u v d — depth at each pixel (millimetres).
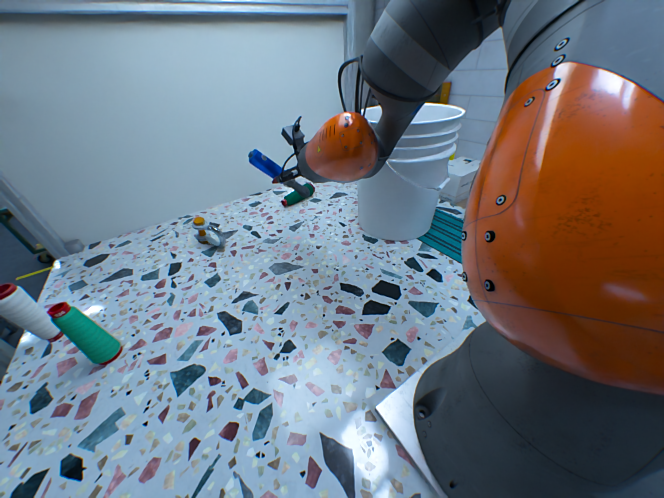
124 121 826
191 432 420
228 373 497
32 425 446
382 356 503
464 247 193
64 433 432
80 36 694
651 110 121
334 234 871
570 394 218
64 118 750
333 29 1050
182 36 807
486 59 1159
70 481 379
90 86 748
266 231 919
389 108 416
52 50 679
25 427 444
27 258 2497
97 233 931
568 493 234
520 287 143
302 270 730
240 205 1111
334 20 1036
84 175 835
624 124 124
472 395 279
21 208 762
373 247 795
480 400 267
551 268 130
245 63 936
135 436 421
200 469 380
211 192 1089
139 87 808
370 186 736
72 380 509
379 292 640
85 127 783
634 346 116
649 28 133
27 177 765
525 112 168
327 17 1016
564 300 126
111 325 616
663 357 113
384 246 795
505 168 164
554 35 174
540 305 135
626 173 118
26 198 785
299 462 378
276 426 418
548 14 184
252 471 373
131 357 541
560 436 217
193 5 766
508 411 243
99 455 403
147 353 546
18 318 521
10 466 400
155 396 471
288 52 998
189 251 850
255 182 1179
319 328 566
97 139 811
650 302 110
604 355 123
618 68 134
